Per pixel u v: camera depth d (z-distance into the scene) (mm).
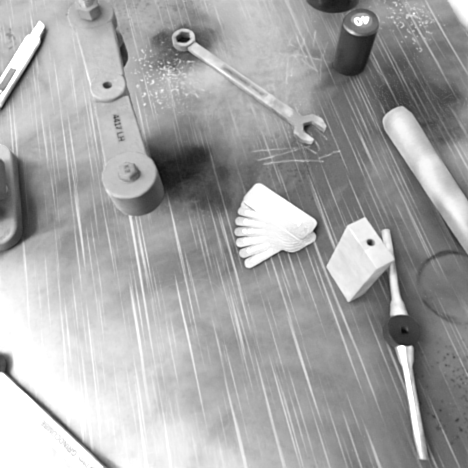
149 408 388
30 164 492
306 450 373
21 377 402
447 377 393
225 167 485
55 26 574
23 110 522
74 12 408
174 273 437
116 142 351
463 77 526
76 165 490
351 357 401
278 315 418
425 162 452
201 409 387
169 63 546
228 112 515
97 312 424
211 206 466
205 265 440
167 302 426
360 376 395
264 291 428
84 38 395
